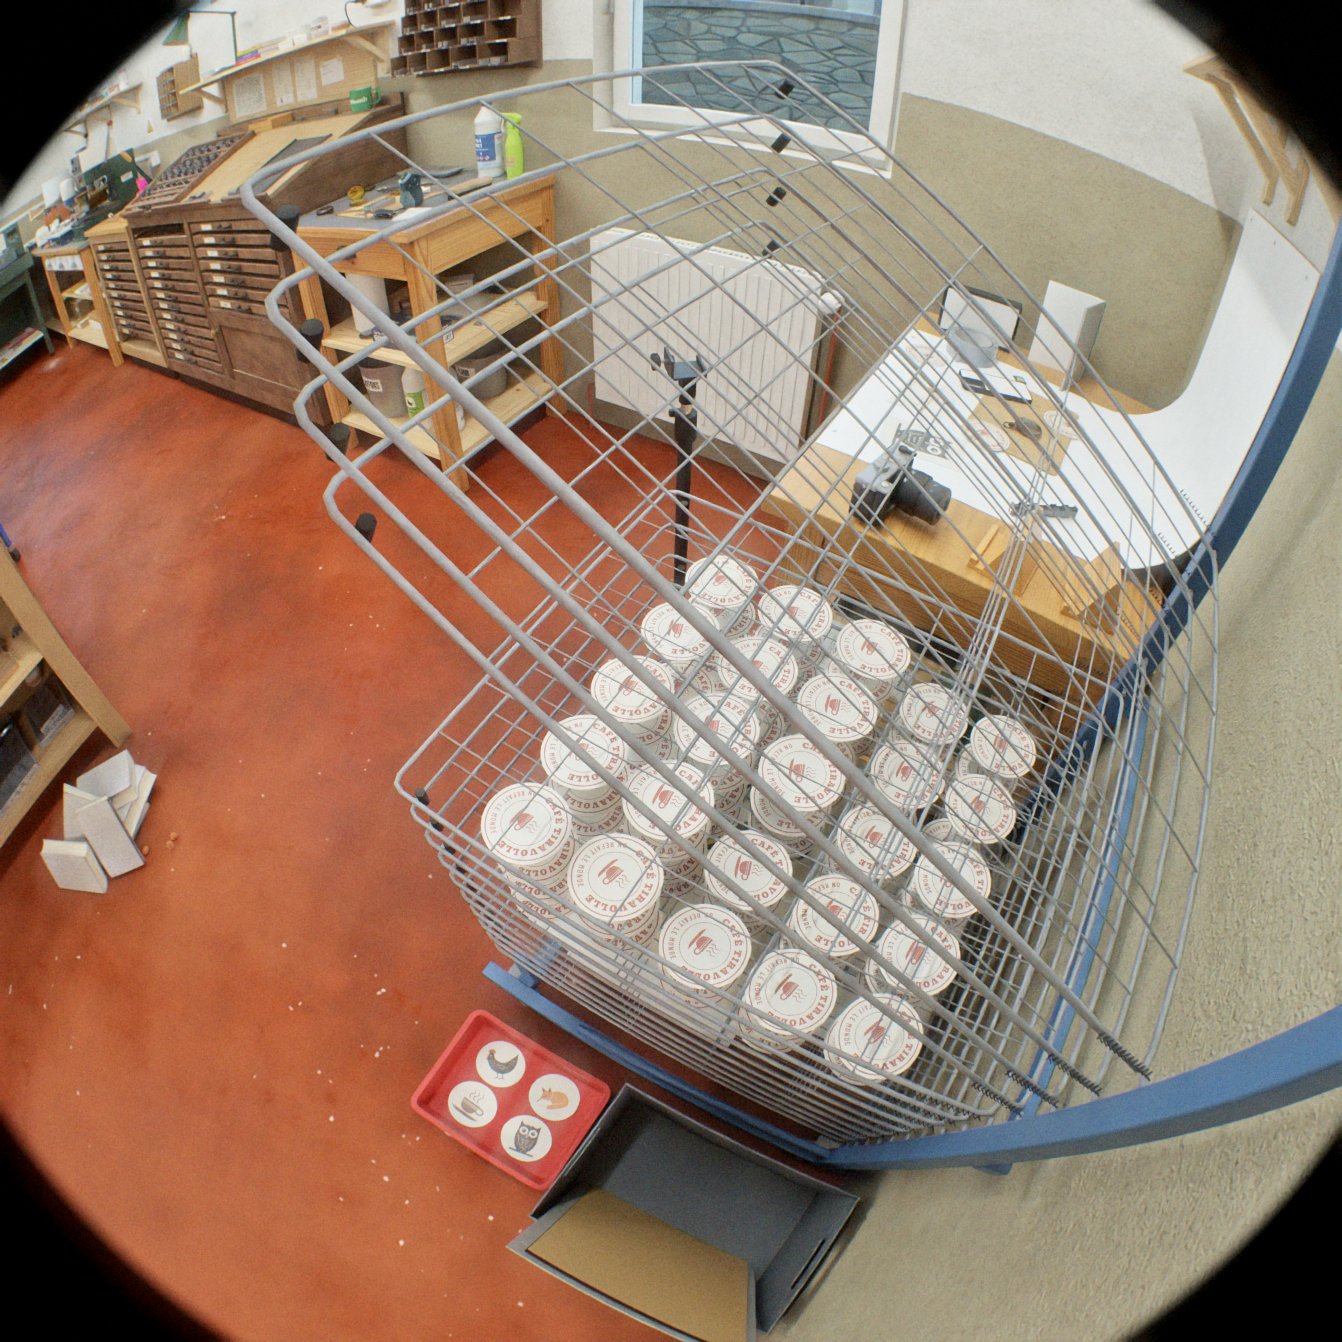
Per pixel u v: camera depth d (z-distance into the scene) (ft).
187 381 9.250
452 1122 3.719
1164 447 3.723
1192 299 3.823
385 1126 3.663
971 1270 1.484
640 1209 3.443
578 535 6.904
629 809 2.501
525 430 7.999
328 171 5.690
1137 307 4.166
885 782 2.804
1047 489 3.665
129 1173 3.001
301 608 6.292
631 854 2.397
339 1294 2.822
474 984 4.334
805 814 2.717
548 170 1.228
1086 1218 1.177
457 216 5.235
